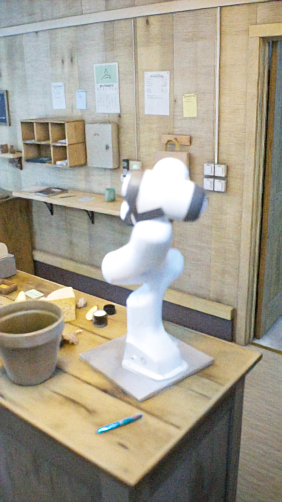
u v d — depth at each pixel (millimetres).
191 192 1193
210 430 1522
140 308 1485
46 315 1597
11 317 1583
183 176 1280
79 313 1958
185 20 2977
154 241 1217
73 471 1337
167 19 3056
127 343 1539
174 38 3063
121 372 1520
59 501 1469
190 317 3590
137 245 1263
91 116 3706
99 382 1502
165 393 1438
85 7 3448
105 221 3926
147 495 1269
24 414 1362
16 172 4502
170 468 1349
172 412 1353
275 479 2222
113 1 3280
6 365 1468
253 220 3070
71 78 3729
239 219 3132
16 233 4389
